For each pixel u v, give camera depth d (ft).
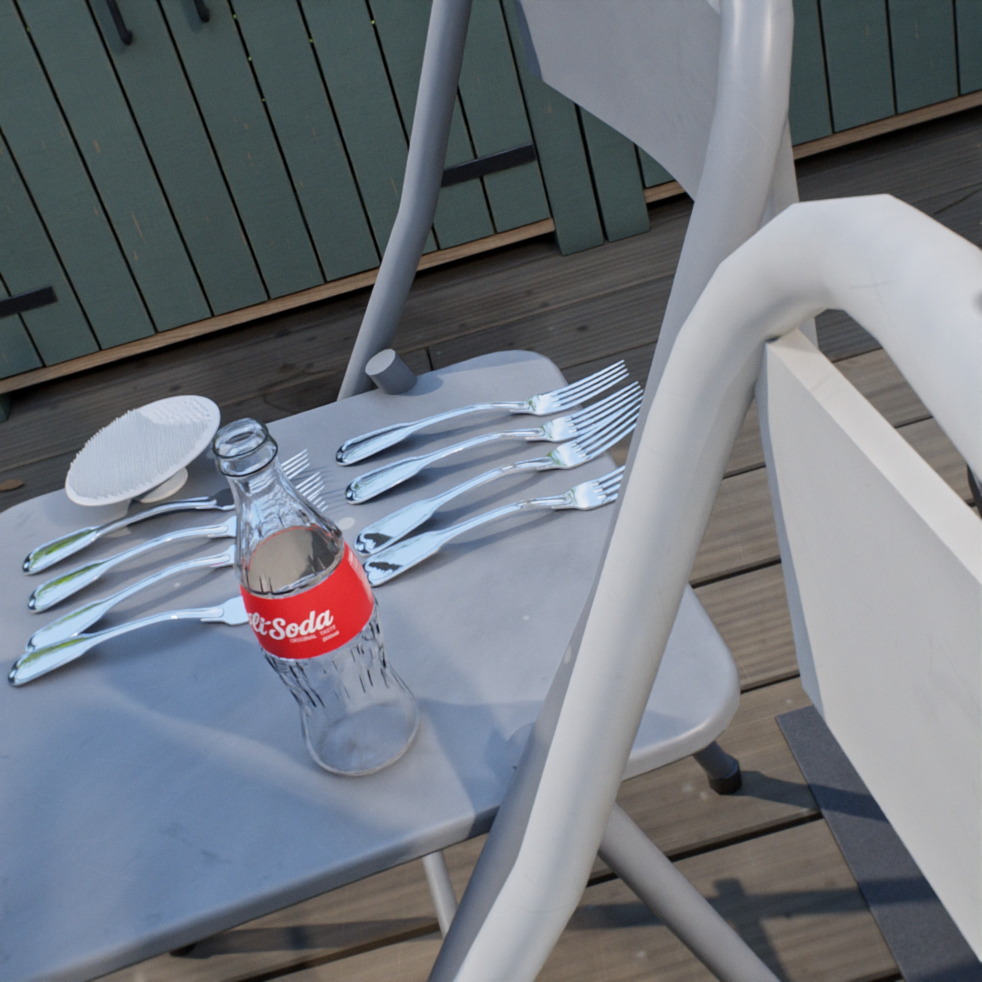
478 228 6.193
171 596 2.508
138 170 5.833
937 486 0.848
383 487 2.590
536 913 1.401
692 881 3.521
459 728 2.075
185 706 2.261
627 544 1.181
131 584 2.566
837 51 6.009
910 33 6.014
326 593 1.864
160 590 2.530
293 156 5.898
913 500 0.843
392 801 1.992
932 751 0.960
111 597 2.497
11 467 6.036
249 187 5.939
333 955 3.625
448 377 2.881
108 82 5.628
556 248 6.433
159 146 5.793
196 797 2.091
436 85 2.639
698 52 1.750
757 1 1.426
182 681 2.313
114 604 2.482
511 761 1.923
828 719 1.212
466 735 2.060
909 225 0.797
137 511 2.691
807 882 3.439
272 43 5.641
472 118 5.927
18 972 1.907
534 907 1.397
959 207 5.856
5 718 2.346
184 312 6.197
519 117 5.955
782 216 0.933
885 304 0.764
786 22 1.433
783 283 0.924
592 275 6.147
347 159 6.364
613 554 1.202
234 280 6.151
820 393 0.952
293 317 6.512
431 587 2.352
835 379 0.961
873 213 0.826
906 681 0.964
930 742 0.957
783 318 0.974
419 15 5.670
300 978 3.570
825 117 6.158
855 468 0.917
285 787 2.064
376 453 2.719
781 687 3.966
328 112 5.822
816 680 1.207
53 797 2.165
